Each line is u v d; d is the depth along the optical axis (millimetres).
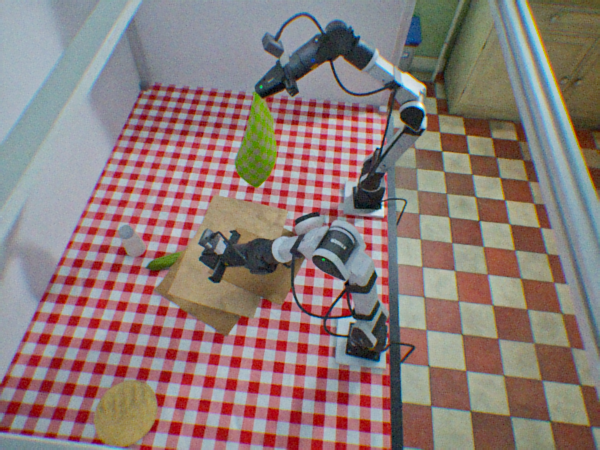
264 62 1544
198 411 1016
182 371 1066
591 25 2236
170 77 1646
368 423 1017
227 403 1029
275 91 988
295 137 1537
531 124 449
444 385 1869
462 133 2758
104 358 1076
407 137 1098
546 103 451
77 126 1239
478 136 2748
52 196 1157
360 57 934
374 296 910
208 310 1157
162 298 1172
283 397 1042
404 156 2623
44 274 1160
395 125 2773
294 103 1638
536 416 1813
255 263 991
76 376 1049
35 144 358
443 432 1763
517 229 2352
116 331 1116
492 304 2094
